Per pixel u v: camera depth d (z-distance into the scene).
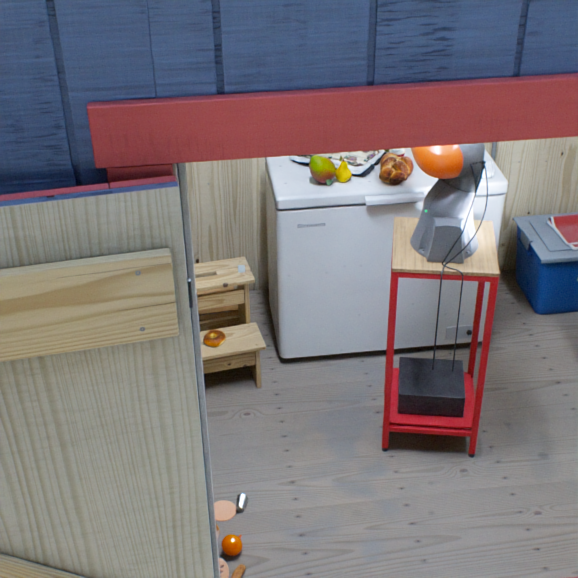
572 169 4.528
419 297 4.062
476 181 3.163
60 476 1.475
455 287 4.057
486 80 1.278
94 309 1.295
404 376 3.717
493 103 1.287
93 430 1.439
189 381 1.430
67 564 1.587
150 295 1.304
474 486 3.567
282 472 3.635
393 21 1.224
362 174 3.817
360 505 3.491
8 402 1.373
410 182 3.791
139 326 1.329
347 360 4.210
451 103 1.279
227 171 4.293
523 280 4.597
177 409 1.456
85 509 1.527
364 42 1.235
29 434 1.415
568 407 3.936
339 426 3.850
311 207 3.761
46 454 1.444
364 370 4.150
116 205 1.237
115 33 1.185
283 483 3.587
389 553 3.305
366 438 3.789
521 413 3.907
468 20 1.236
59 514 1.520
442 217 3.210
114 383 1.399
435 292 4.058
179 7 1.178
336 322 4.080
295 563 3.272
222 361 3.939
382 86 1.264
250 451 3.733
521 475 3.613
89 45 1.190
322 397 4.002
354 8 1.207
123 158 1.261
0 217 1.208
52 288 1.261
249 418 3.895
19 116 1.230
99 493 1.515
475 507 3.479
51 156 1.268
